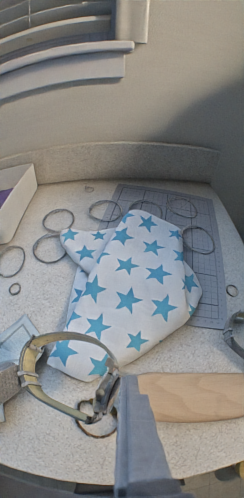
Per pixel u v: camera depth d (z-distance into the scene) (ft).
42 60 0.505
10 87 0.616
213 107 0.882
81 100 0.849
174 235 0.908
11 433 0.455
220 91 0.762
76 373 0.581
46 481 1.724
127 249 0.830
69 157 1.150
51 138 1.067
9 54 0.471
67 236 0.905
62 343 0.618
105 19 0.348
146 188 1.267
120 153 1.162
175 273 0.739
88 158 1.177
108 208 1.127
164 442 0.491
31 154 1.071
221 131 1.042
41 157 1.110
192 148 1.120
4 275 0.838
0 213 0.811
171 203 1.179
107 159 1.198
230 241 1.028
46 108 0.853
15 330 0.685
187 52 0.543
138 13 0.294
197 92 0.799
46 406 0.547
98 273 0.744
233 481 1.698
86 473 0.402
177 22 0.346
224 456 0.431
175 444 0.484
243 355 0.629
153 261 0.794
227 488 1.611
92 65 0.616
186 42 0.477
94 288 0.730
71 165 1.211
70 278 0.859
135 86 0.789
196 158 1.190
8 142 1.006
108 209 1.121
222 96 0.793
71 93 0.792
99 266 0.758
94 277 0.741
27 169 1.146
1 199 0.995
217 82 0.705
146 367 0.658
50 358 0.586
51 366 0.639
